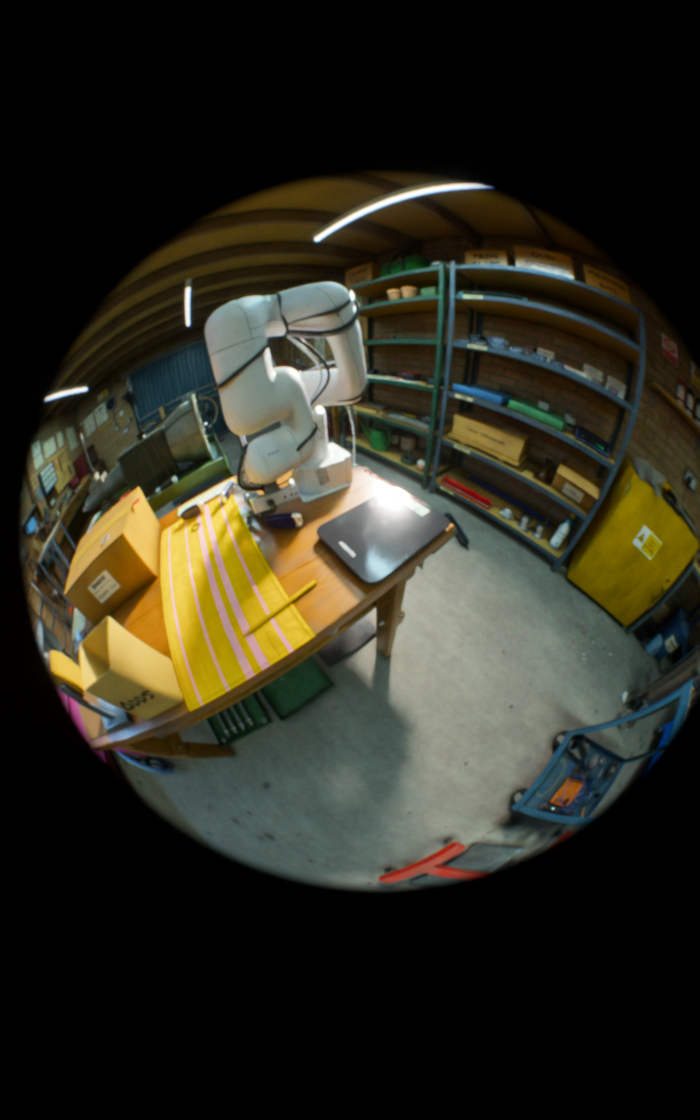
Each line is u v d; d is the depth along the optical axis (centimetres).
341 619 31.8
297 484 51.1
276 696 75.4
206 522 45.7
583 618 95.5
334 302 17.6
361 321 175.0
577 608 101.6
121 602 24.8
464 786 42.9
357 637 98.2
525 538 134.3
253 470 29.3
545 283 37.9
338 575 36.5
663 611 60.8
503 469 125.8
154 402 202.8
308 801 37.5
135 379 141.4
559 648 85.7
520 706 68.2
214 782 29.9
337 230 47.9
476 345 92.1
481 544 144.3
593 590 98.7
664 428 37.0
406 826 28.2
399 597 52.8
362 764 55.5
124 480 42.4
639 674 48.3
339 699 78.0
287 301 16.3
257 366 19.3
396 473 209.2
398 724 69.9
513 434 117.3
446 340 135.5
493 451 128.7
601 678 62.8
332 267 123.9
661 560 48.7
